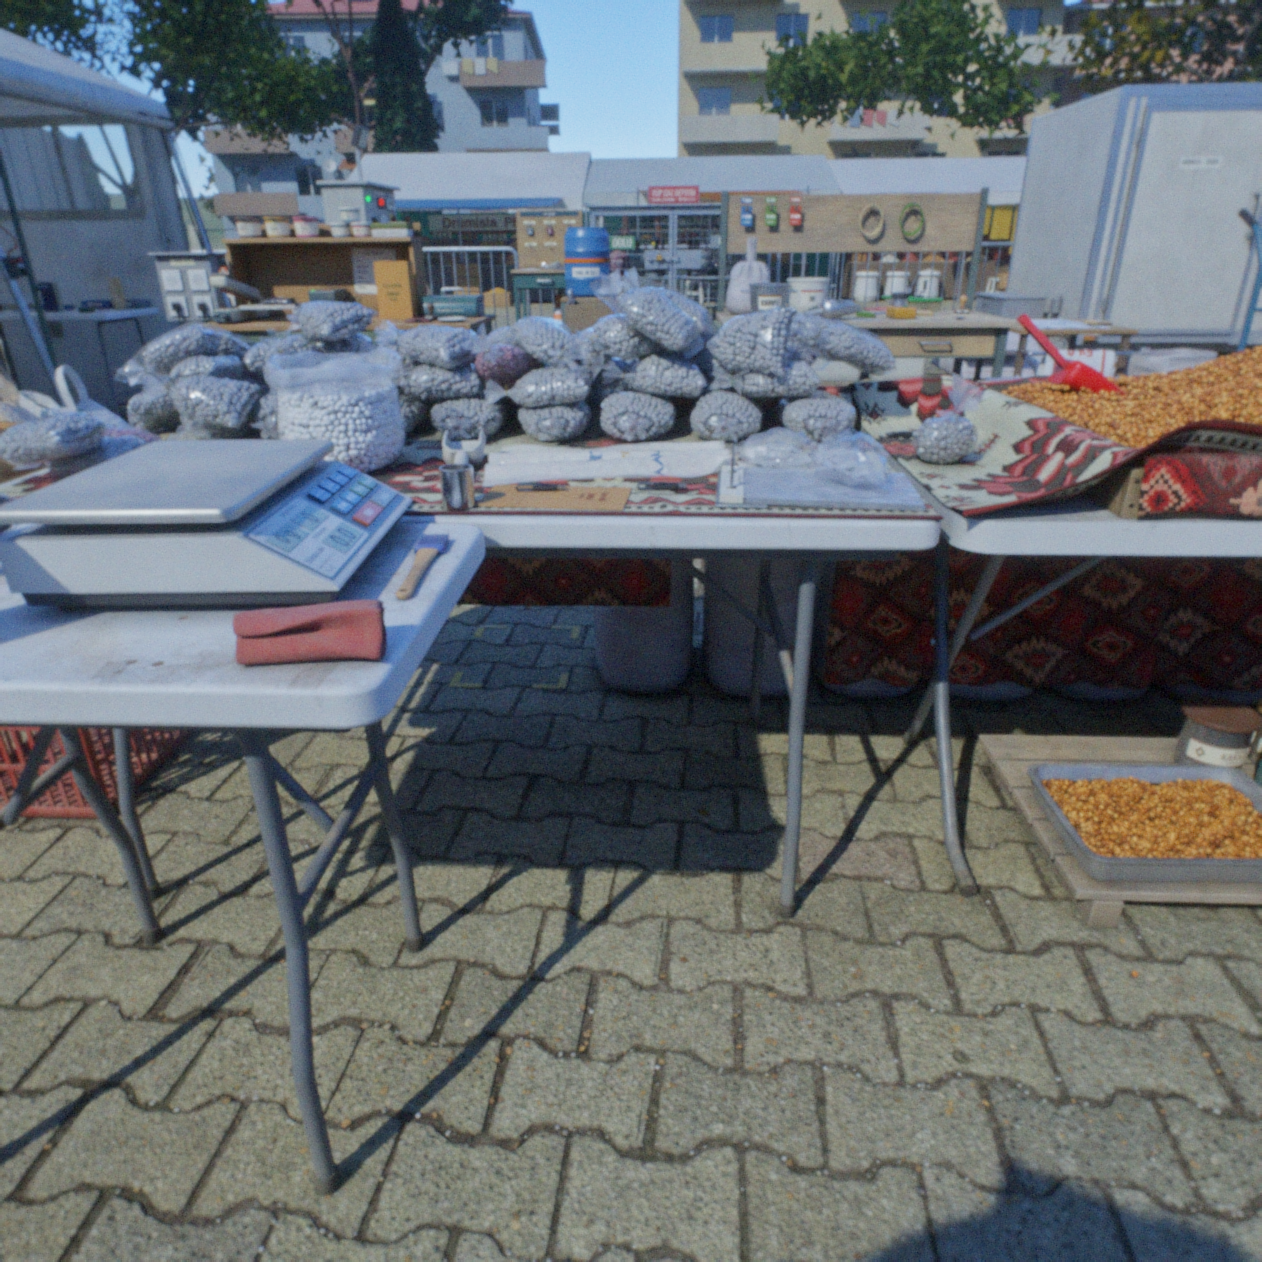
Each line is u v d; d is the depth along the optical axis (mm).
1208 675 2091
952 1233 1043
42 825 1801
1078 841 1509
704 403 1648
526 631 2687
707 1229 1049
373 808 1845
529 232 7369
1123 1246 1029
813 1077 1243
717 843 1726
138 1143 1157
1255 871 1476
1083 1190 1088
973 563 2001
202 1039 1309
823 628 2256
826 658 2125
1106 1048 1280
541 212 7321
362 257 4094
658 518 1223
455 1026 1326
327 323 1659
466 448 1548
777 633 1662
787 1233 1044
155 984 1407
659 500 1278
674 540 1226
